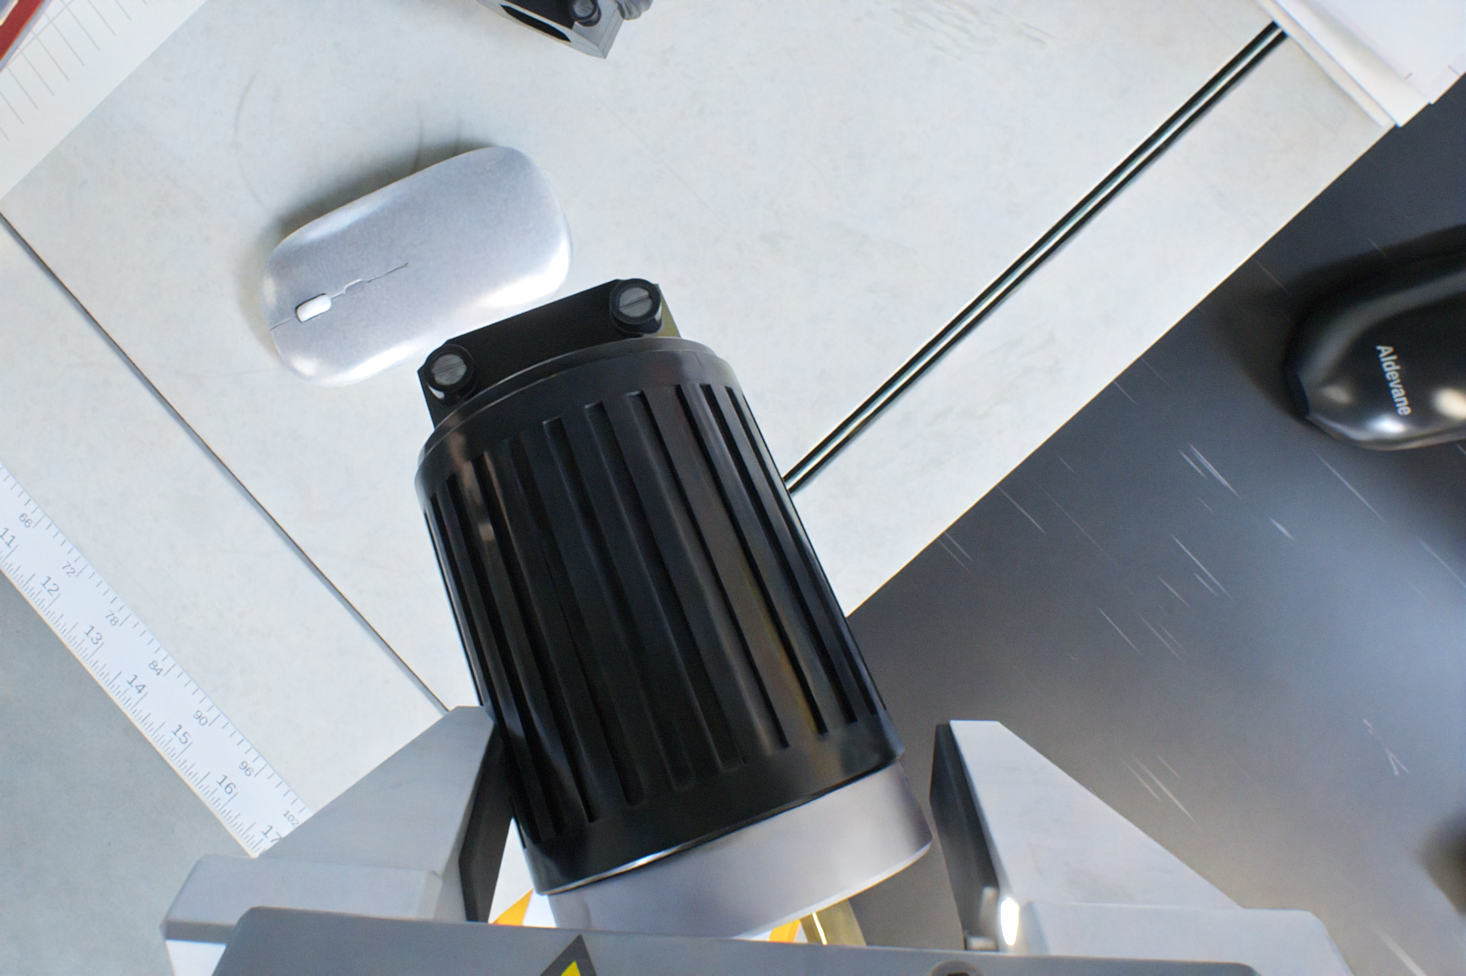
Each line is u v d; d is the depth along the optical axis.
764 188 0.337
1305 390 0.357
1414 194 0.358
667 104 0.340
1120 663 0.382
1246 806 0.377
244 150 0.366
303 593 0.370
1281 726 0.373
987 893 0.120
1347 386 0.344
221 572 0.375
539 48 0.347
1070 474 0.382
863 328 0.334
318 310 0.340
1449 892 0.366
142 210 0.373
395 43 0.355
